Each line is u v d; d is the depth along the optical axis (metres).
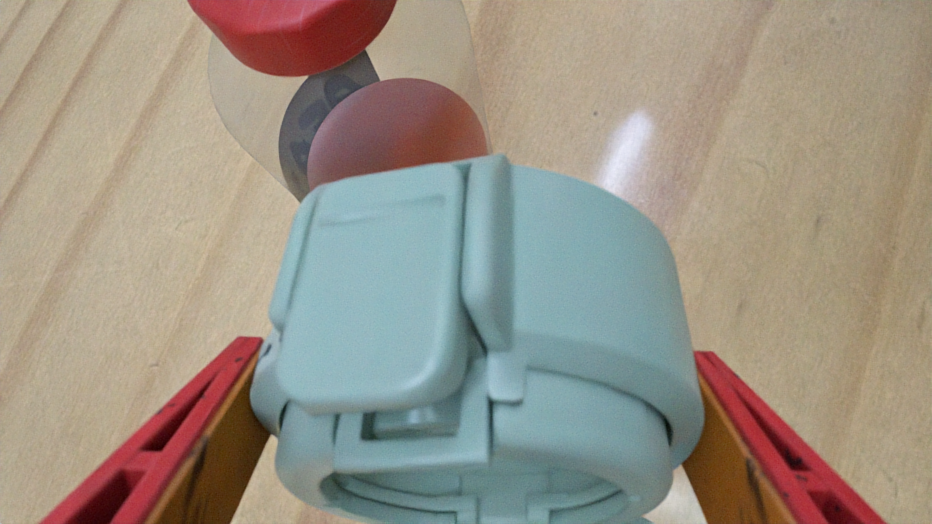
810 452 0.070
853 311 0.250
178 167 0.311
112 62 0.337
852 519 0.061
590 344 0.062
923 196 0.260
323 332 0.054
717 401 0.081
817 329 0.250
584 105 0.292
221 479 0.075
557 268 0.066
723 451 0.077
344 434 0.064
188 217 0.302
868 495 0.230
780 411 0.243
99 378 0.284
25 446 0.279
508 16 0.312
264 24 0.108
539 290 0.064
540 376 0.064
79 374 0.286
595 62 0.298
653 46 0.297
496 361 0.062
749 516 0.069
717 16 0.297
